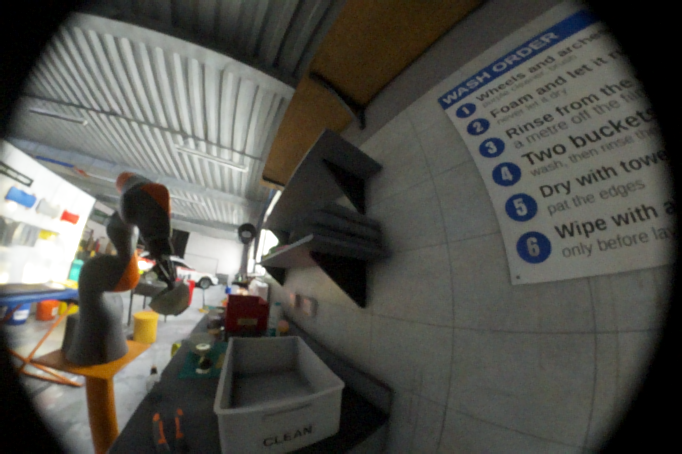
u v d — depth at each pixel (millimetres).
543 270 137
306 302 759
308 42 1009
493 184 229
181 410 162
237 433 134
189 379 281
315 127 919
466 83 270
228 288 1990
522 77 144
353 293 458
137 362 747
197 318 2549
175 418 138
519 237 180
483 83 228
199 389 260
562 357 77
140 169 2505
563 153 110
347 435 210
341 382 272
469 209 274
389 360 345
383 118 595
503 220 208
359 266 499
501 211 213
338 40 418
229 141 2375
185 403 196
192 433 133
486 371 165
